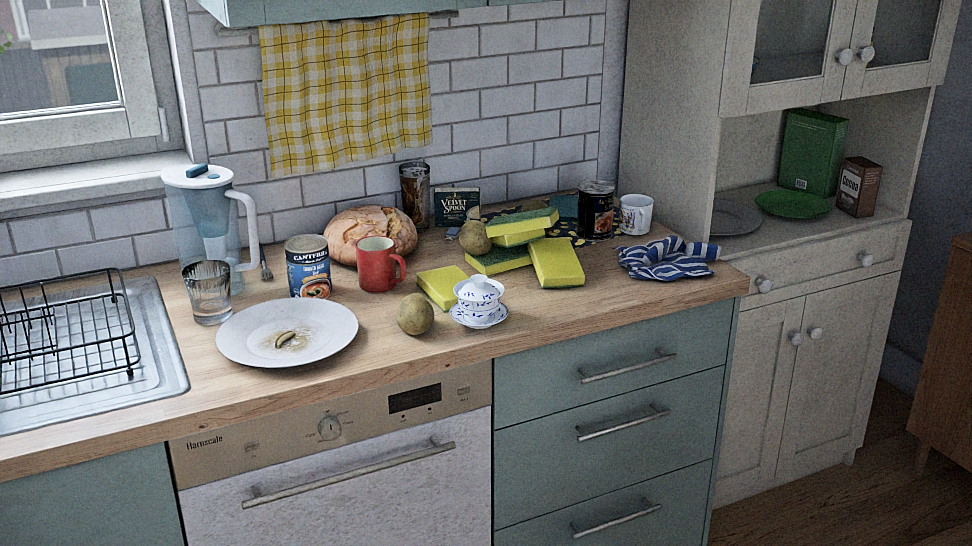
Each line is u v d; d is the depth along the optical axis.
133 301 1.807
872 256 2.321
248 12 1.503
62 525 1.444
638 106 2.240
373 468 1.619
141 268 1.938
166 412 1.449
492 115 2.166
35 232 1.817
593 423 1.885
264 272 1.905
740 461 2.491
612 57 2.255
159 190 1.897
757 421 2.452
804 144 2.483
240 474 1.555
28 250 1.825
